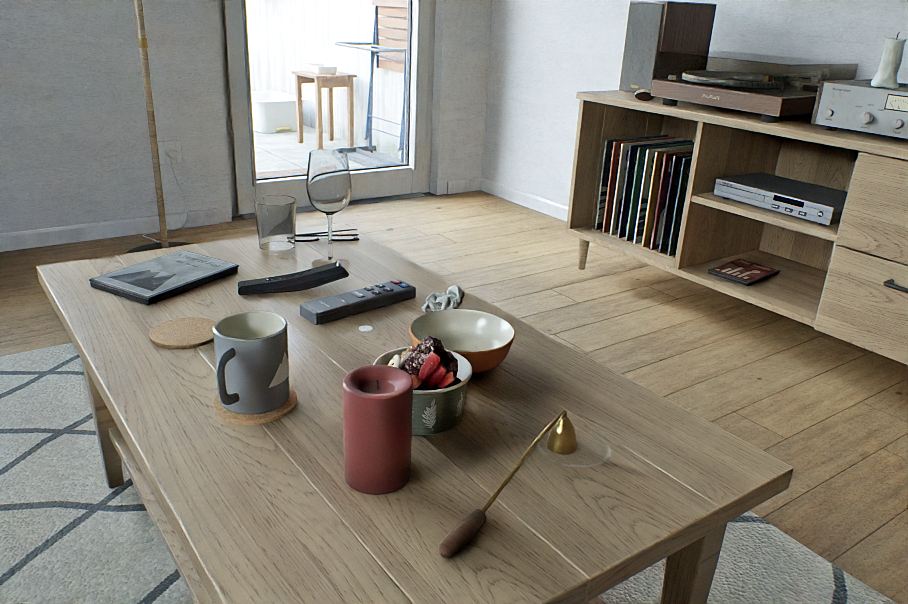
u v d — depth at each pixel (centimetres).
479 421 86.9
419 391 80.5
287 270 130.5
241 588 61.1
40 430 157.9
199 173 293.1
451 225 316.4
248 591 60.9
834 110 187.4
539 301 241.1
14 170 256.0
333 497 72.6
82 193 271.0
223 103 295.1
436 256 277.9
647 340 216.8
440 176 360.9
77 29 252.6
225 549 65.3
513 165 354.2
